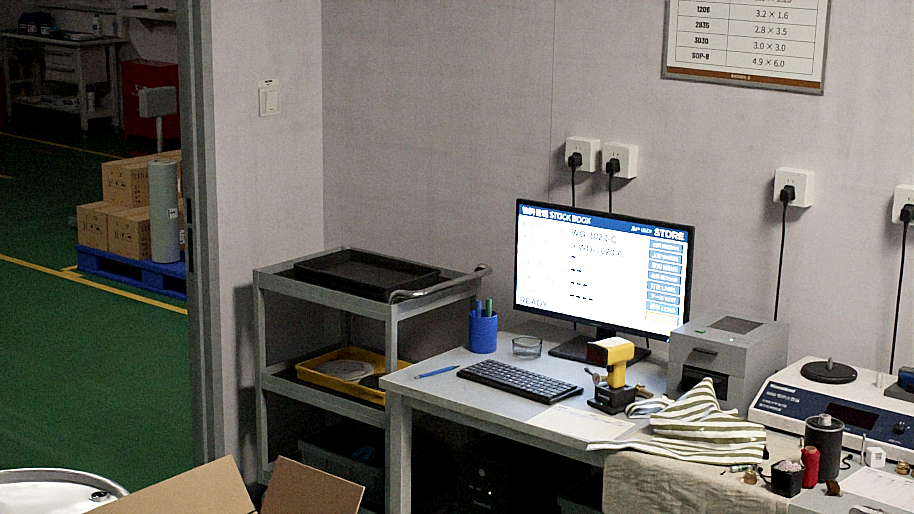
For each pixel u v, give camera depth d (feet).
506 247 13.122
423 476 13.719
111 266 23.194
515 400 10.838
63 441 16.180
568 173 12.499
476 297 13.271
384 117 13.778
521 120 12.715
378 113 13.819
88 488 9.397
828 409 10.124
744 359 10.447
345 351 14.195
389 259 13.631
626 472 9.855
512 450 11.624
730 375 10.552
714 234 11.673
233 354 13.937
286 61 13.785
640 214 12.100
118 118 36.055
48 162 32.155
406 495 11.538
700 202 11.697
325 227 14.618
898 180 10.567
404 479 11.477
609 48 11.965
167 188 21.721
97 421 16.794
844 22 10.590
